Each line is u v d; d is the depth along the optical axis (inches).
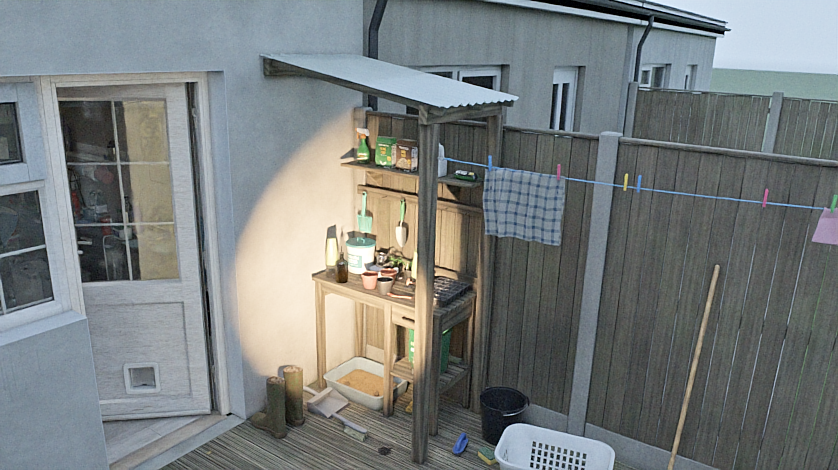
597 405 144.64
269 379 147.05
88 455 121.41
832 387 115.68
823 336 114.64
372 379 173.13
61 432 116.00
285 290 157.49
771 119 308.07
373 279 153.25
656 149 124.38
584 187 134.71
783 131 307.67
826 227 95.81
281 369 161.69
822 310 113.80
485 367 157.61
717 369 127.09
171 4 117.91
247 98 136.67
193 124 140.20
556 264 142.49
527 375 153.66
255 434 149.00
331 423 154.51
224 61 130.03
